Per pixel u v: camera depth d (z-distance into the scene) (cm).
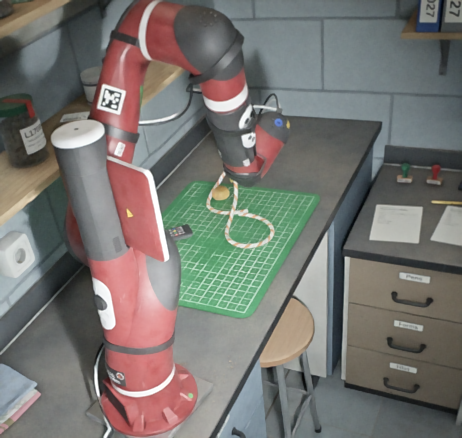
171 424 123.3
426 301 191.8
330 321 218.7
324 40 209.1
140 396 120.8
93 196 94.8
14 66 139.3
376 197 209.7
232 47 105.4
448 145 213.0
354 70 211.1
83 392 137.2
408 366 212.4
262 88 230.9
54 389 139.2
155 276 108.7
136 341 112.5
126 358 114.9
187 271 165.5
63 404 135.3
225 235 174.6
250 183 142.4
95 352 146.7
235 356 138.7
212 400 129.8
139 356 114.2
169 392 123.5
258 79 229.3
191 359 140.1
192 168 211.0
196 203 192.1
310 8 204.4
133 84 114.9
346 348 222.9
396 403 234.2
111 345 114.2
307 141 213.9
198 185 200.6
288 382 250.4
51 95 152.2
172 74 163.5
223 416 127.5
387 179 217.6
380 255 185.7
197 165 212.2
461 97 200.8
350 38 204.8
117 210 99.1
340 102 220.7
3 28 108.3
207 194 195.3
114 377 119.6
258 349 139.9
